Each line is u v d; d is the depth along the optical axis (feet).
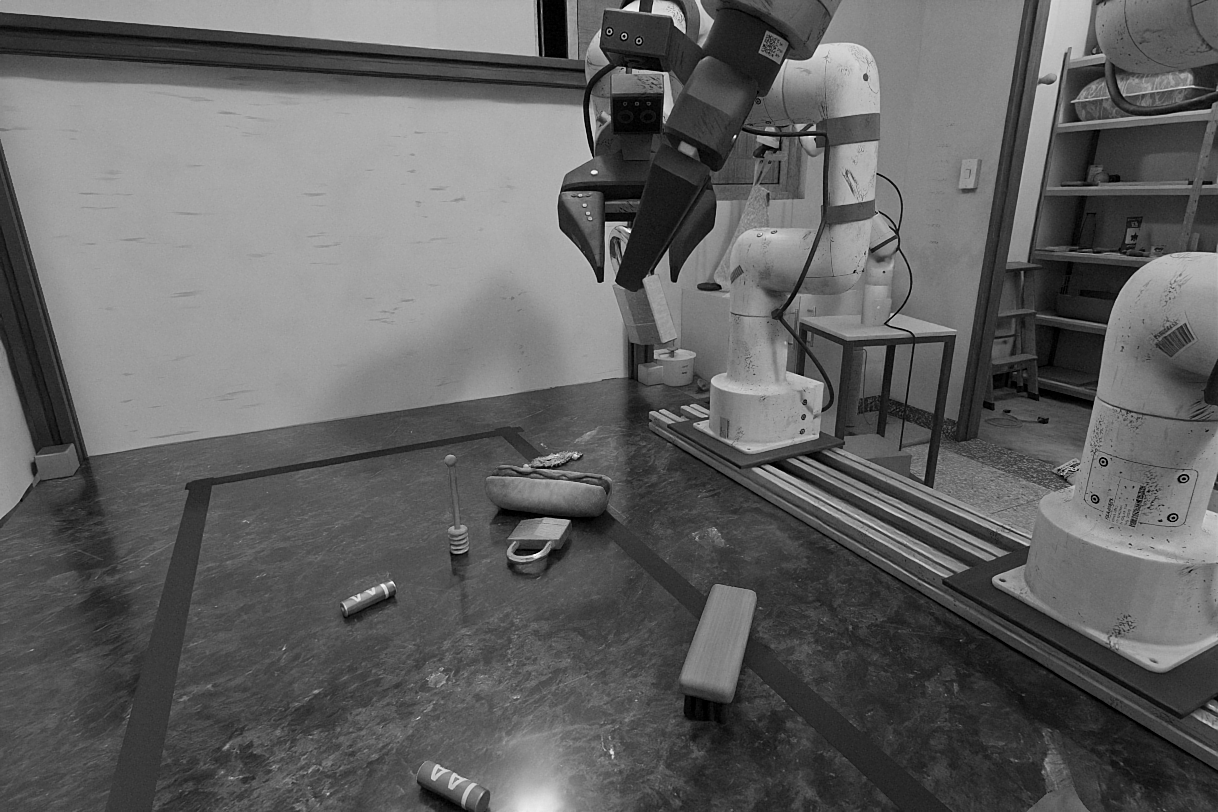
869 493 2.493
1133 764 1.418
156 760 1.460
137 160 3.003
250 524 2.516
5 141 2.789
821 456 2.893
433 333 3.827
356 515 2.576
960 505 2.377
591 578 2.132
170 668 1.747
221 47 2.934
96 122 2.907
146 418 3.295
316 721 1.564
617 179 1.758
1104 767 1.412
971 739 1.488
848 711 1.573
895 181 10.737
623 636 1.850
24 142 2.813
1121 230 12.277
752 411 2.833
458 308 3.858
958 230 10.052
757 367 2.842
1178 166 11.358
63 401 2.999
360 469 3.012
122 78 2.902
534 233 3.942
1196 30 1.208
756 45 1.246
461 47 7.480
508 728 1.536
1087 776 1.391
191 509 2.643
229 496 2.756
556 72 3.621
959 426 10.489
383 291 3.636
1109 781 1.378
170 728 1.549
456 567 2.206
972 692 1.627
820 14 1.219
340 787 1.388
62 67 2.810
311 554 2.298
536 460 3.060
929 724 1.531
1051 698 1.605
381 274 3.608
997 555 2.057
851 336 7.099
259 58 2.983
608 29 1.286
